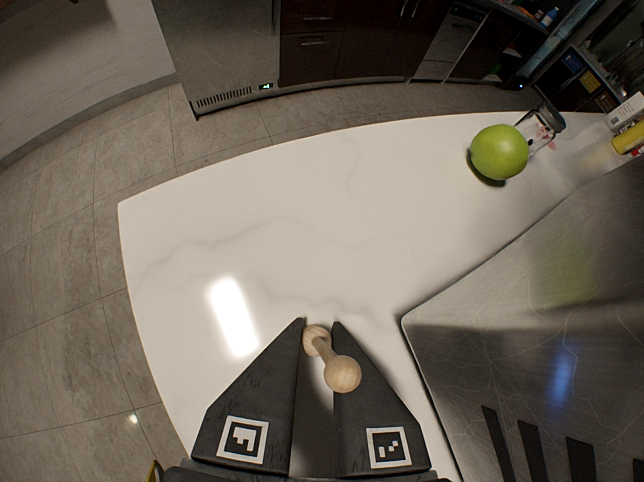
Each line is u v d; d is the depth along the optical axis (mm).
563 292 51
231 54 937
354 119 1454
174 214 176
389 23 1060
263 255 178
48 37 561
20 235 842
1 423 481
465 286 130
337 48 1155
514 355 61
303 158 210
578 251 68
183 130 1237
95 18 655
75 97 958
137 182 1093
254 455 66
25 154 974
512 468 64
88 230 962
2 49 423
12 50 466
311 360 160
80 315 830
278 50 1027
